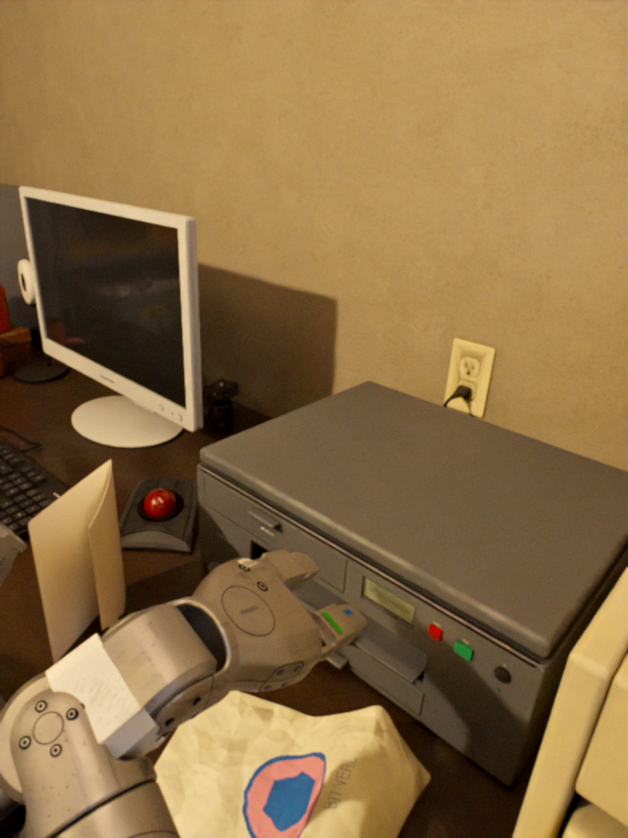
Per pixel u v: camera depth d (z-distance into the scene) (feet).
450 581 1.651
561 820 0.613
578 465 2.296
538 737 1.750
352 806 1.446
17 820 4.051
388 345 3.314
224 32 3.476
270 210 3.631
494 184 2.659
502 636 1.569
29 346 4.647
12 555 1.645
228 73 3.546
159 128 4.123
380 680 1.920
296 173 3.411
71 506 1.954
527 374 2.808
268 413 4.201
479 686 1.640
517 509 1.996
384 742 1.635
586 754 0.565
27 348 4.638
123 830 0.795
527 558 1.759
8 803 2.973
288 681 1.191
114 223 2.997
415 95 2.791
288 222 3.559
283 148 3.423
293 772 1.698
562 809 0.602
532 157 2.517
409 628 1.765
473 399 3.028
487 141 2.626
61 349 3.816
